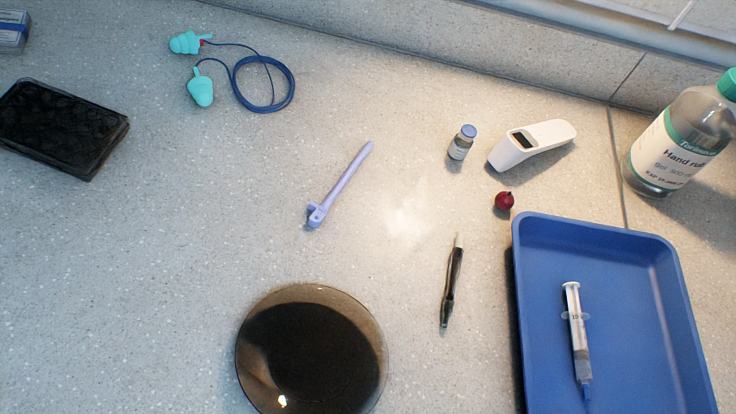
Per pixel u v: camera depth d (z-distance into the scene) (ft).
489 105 2.833
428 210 2.436
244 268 2.133
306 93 2.632
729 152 3.015
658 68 2.814
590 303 2.349
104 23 2.603
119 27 2.608
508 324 2.235
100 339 1.901
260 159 2.396
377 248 2.291
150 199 2.199
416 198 2.455
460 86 2.860
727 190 2.866
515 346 2.193
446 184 2.526
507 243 2.431
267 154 2.416
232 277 2.105
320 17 2.802
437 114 2.731
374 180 2.459
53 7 2.590
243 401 1.892
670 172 2.566
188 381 1.890
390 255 2.286
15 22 2.434
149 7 2.709
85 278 1.995
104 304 1.962
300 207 2.316
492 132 2.744
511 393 2.094
